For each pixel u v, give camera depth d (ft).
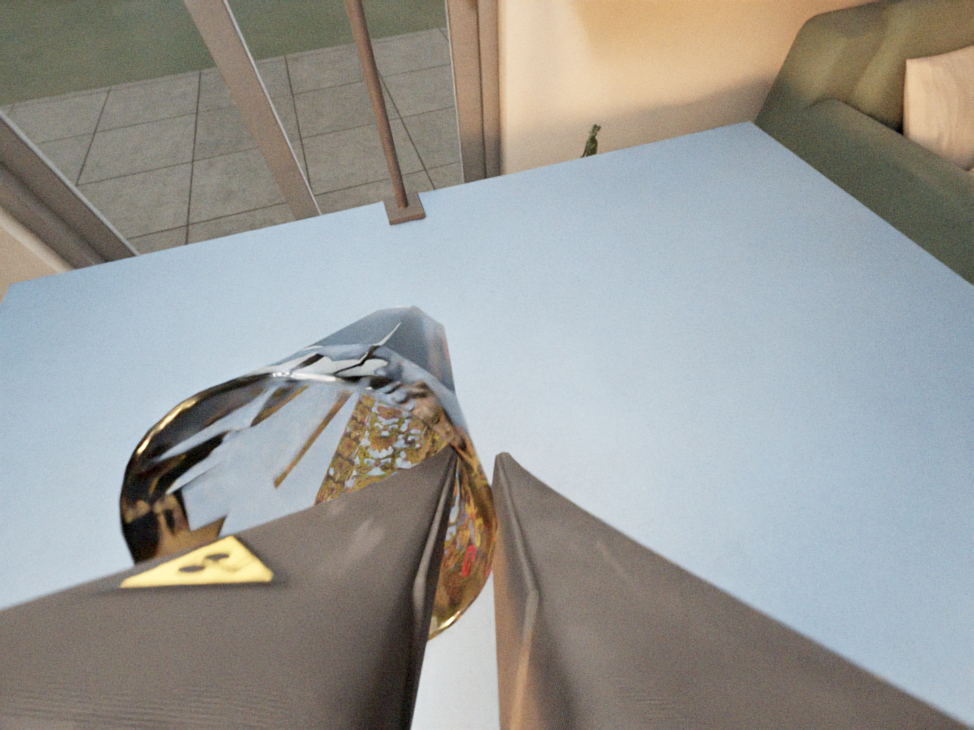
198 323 1.846
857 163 3.871
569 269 1.951
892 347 1.648
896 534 1.272
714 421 1.500
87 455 1.513
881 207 3.791
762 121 4.650
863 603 1.177
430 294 1.894
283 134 3.598
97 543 1.341
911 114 3.984
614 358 1.666
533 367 1.655
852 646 1.123
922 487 1.347
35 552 1.332
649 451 1.446
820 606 1.176
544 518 0.223
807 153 4.266
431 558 0.171
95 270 2.063
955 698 1.057
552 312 1.810
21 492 1.444
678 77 4.168
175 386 1.665
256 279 1.988
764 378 1.591
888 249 1.950
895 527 1.284
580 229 2.106
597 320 1.776
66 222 3.689
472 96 3.867
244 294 1.935
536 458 1.447
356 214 2.237
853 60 3.886
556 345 1.711
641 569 0.171
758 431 1.473
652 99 4.263
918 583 1.199
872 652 1.114
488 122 4.071
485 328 1.774
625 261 1.967
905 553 1.243
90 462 1.497
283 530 0.167
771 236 2.027
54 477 1.470
